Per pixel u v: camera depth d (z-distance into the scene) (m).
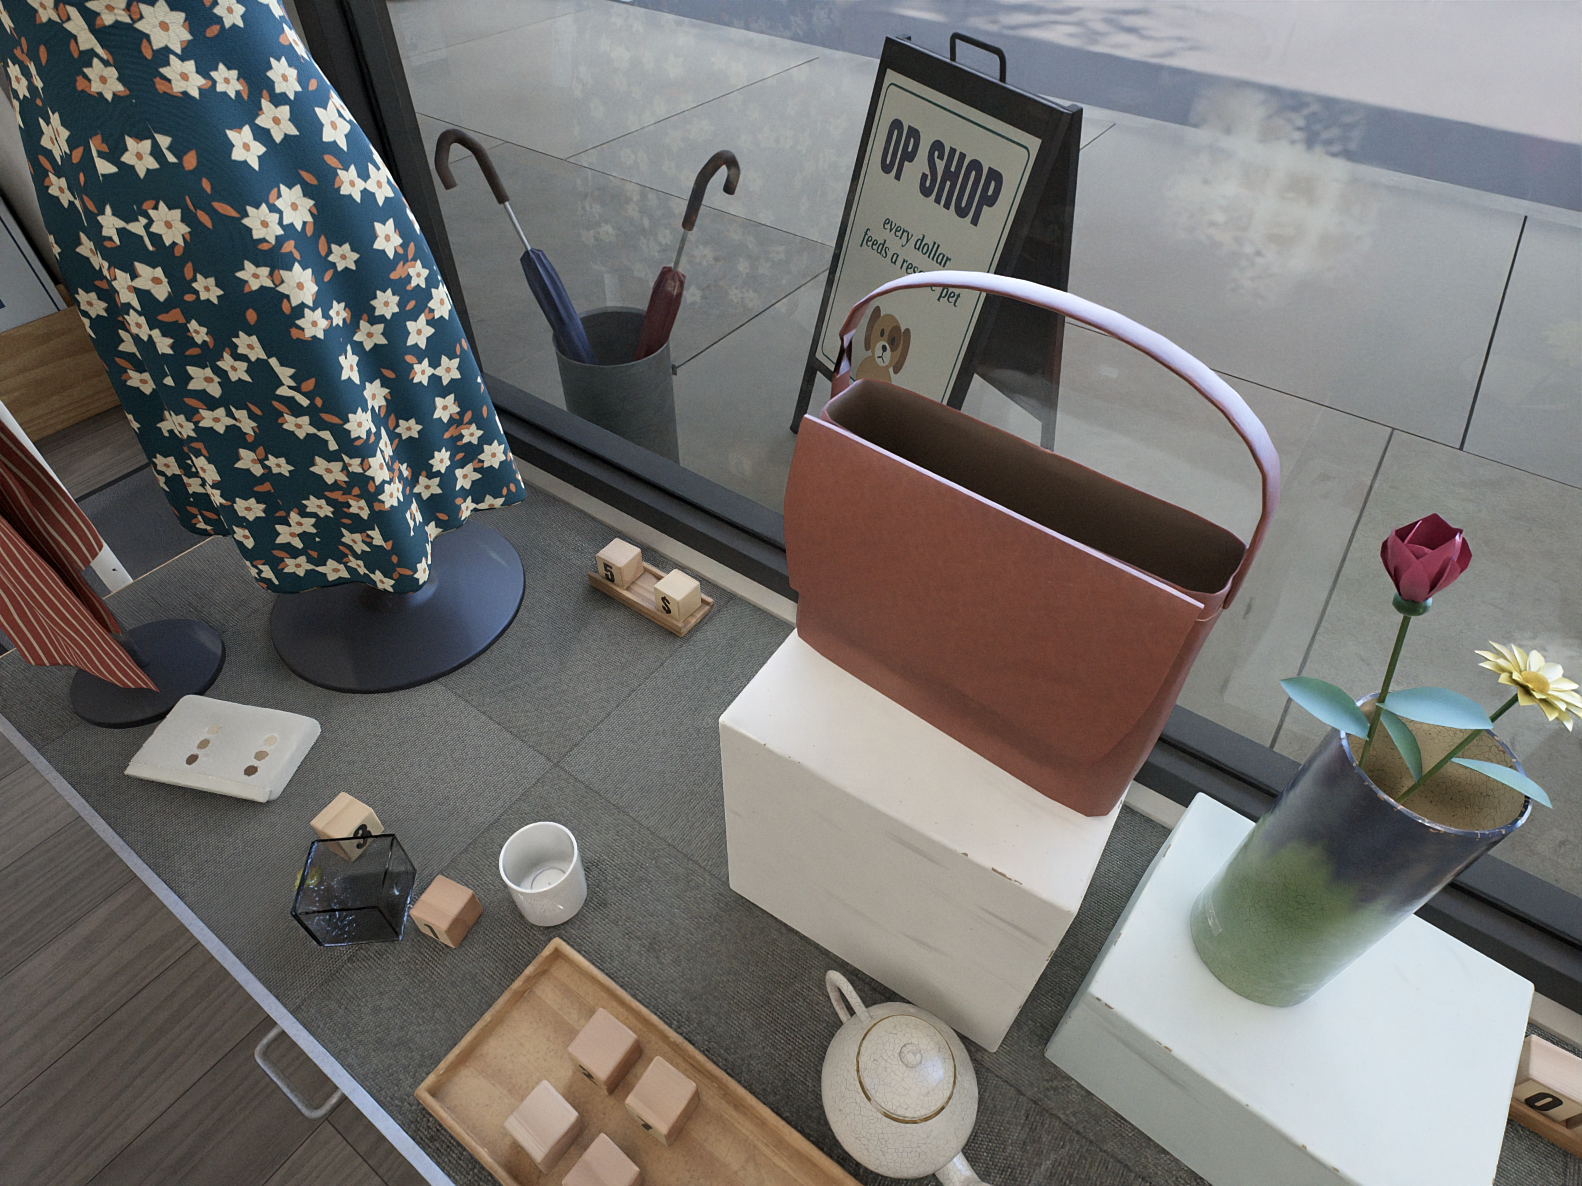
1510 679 0.491
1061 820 0.644
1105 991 0.695
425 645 1.121
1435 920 0.878
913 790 0.659
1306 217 0.626
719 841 0.955
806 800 0.704
